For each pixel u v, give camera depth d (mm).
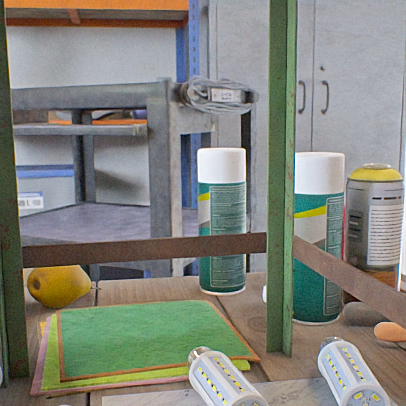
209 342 543
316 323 605
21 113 1655
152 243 498
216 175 685
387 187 610
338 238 597
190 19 2028
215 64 2068
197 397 454
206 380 427
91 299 704
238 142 2131
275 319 534
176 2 2012
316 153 608
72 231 1537
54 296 645
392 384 473
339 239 599
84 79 2412
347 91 2164
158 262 1272
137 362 501
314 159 575
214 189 688
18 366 490
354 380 405
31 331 601
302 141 2169
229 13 2045
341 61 2140
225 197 688
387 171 619
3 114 453
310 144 2176
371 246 622
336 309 611
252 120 1673
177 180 1256
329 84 2148
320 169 576
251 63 2088
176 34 2433
